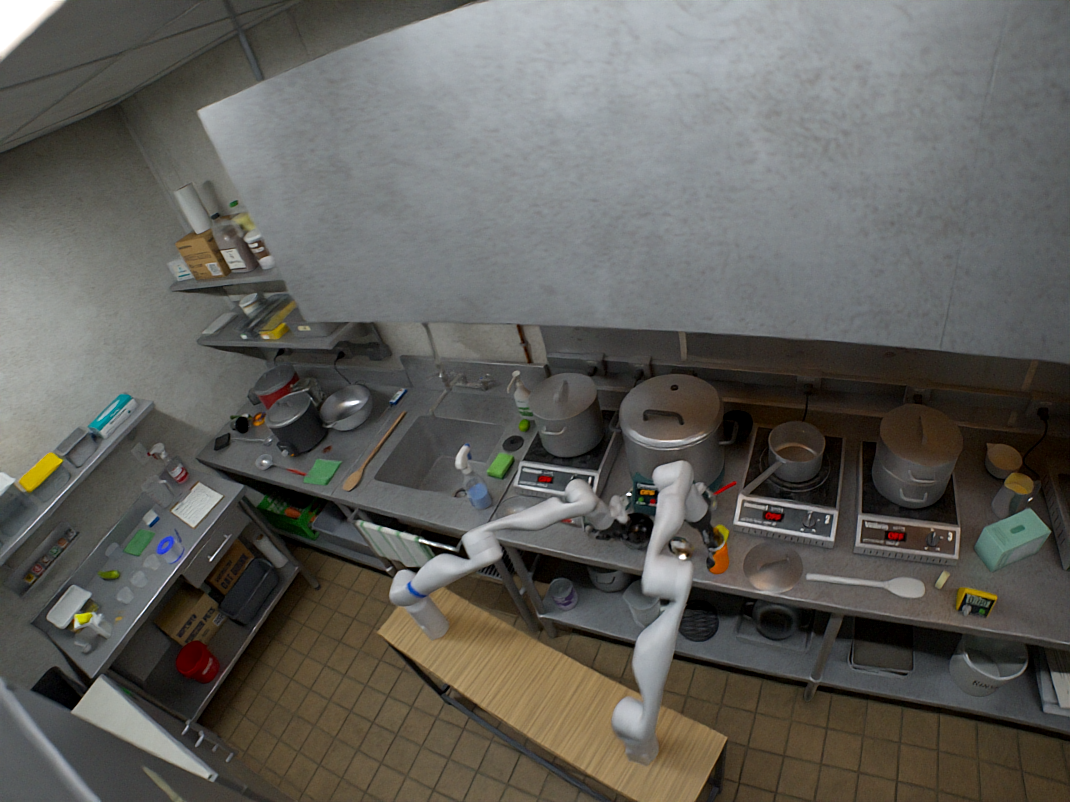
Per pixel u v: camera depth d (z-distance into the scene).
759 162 0.644
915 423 1.534
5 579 2.095
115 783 0.859
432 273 1.005
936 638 1.916
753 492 1.787
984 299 0.621
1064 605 1.291
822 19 0.499
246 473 2.758
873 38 0.490
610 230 0.803
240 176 1.017
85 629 2.199
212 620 2.814
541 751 2.270
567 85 0.673
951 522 1.490
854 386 1.828
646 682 1.255
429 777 2.283
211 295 2.982
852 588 1.550
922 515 1.539
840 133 0.575
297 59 1.811
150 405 2.456
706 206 0.716
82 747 0.928
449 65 0.710
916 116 0.523
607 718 1.623
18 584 2.140
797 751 1.986
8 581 2.102
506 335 2.407
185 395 2.909
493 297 0.987
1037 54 0.436
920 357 1.666
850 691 2.090
